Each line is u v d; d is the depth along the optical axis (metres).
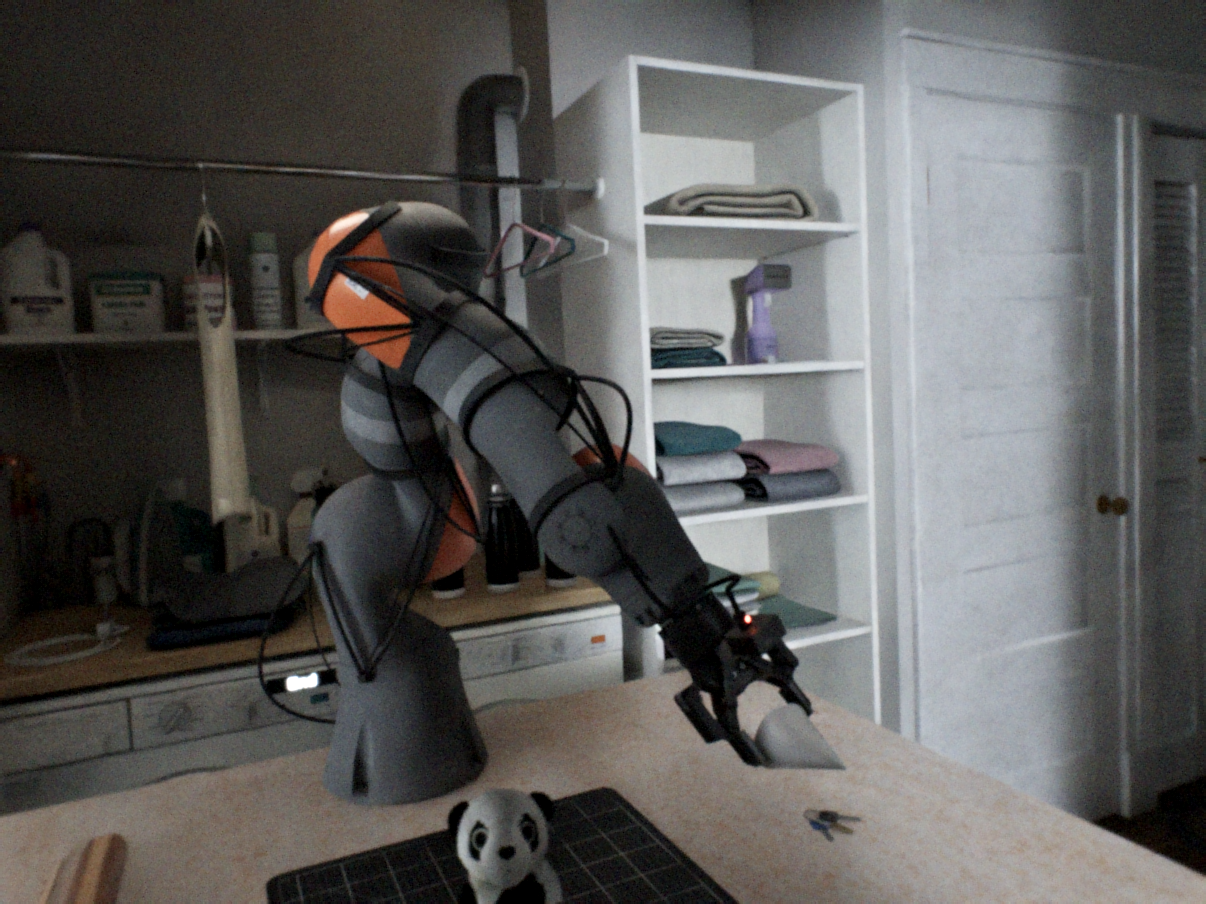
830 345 2.253
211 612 1.651
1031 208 2.273
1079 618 2.427
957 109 2.134
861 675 2.241
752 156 2.496
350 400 1.067
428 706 1.197
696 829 1.056
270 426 2.260
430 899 0.932
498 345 0.915
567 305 2.247
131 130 2.097
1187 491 2.635
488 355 0.910
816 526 2.364
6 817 1.181
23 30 1.997
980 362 2.221
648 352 1.884
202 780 1.266
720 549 2.512
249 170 1.689
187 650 1.572
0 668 1.519
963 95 2.140
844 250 2.176
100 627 1.684
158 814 1.167
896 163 2.061
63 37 2.030
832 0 2.175
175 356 2.159
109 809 1.189
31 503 1.735
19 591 1.895
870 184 2.103
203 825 1.129
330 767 1.214
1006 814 1.054
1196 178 2.556
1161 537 2.583
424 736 1.187
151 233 2.125
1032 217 2.276
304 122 2.260
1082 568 2.422
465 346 0.913
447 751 1.200
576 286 2.183
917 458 2.100
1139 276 2.414
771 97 2.103
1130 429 2.440
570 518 0.840
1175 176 2.516
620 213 1.926
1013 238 2.250
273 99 2.227
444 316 0.913
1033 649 2.338
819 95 2.107
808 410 2.357
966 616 2.242
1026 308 2.282
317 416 2.308
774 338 2.473
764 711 1.420
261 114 2.216
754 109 2.190
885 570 2.158
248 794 1.213
